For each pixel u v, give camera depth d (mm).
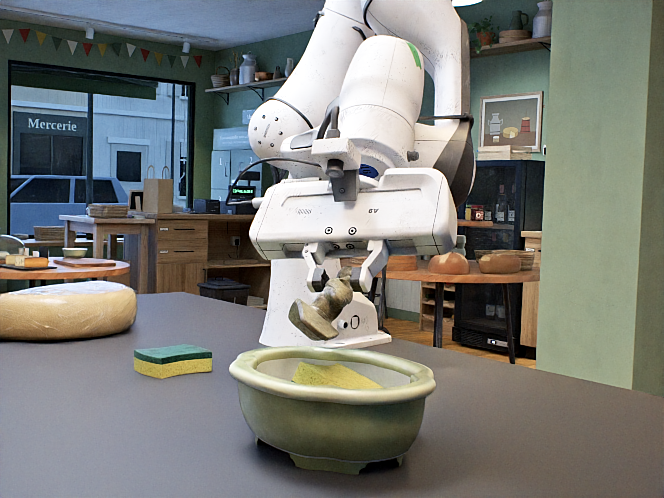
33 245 8341
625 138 2492
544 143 6404
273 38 9176
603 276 2557
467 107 982
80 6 7866
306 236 797
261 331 1469
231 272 7788
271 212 831
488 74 6822
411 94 874
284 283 1319
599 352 2572
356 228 782
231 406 950
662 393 2601
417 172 788
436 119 962
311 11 7775
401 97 865
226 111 9952
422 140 939
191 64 9944
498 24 6734
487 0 6818
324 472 734
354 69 890
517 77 6594
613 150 2524
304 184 840
